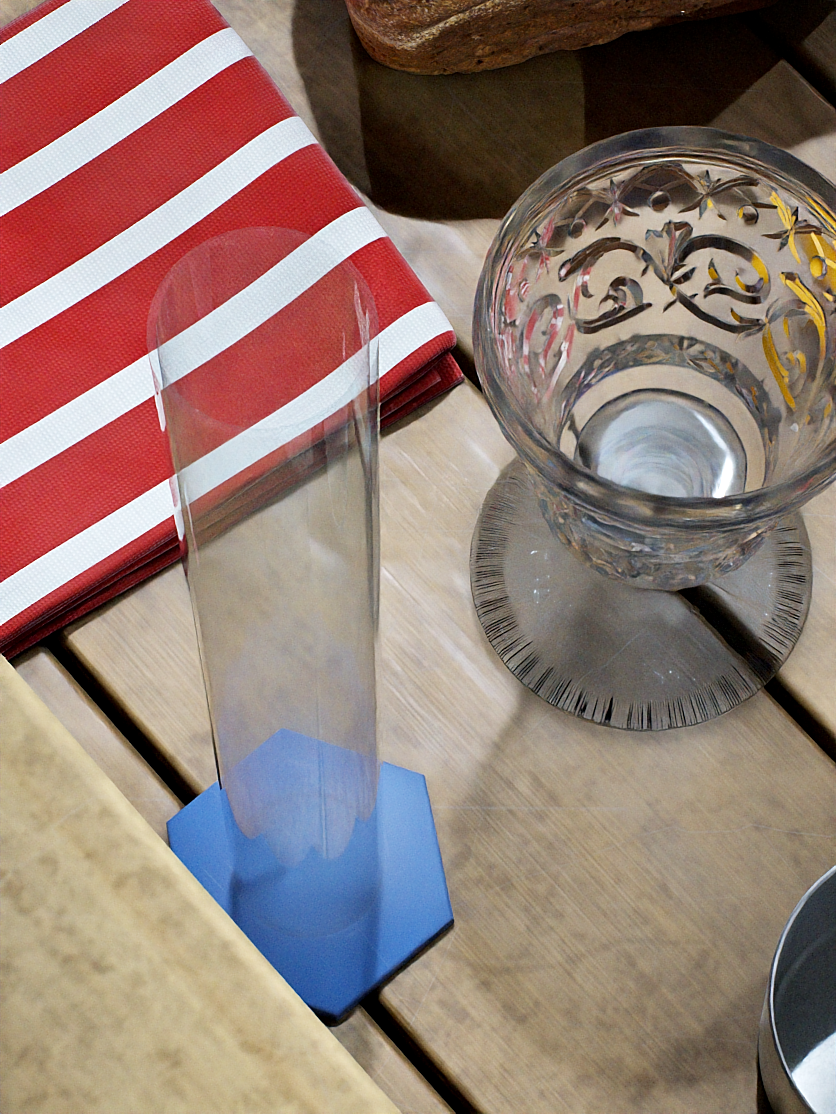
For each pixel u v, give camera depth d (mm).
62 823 361
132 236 840
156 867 359
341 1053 353
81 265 838
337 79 868
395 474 824
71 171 848
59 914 357
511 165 858
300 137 847
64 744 366
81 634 807
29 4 877
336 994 767
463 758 795
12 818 361
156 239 840
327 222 836
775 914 780
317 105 865
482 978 774
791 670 804
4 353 828
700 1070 766
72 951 355
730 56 871
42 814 361
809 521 819
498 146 860
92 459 817
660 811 790
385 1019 778
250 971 355
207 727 798
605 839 787
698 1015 771
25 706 367
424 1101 763
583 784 793
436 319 824
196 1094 349
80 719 799
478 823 789
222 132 849
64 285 836
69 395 824
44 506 810
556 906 781
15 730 365
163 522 807
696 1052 767
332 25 874
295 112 853
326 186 840
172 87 855
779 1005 770
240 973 354
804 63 874
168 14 862
